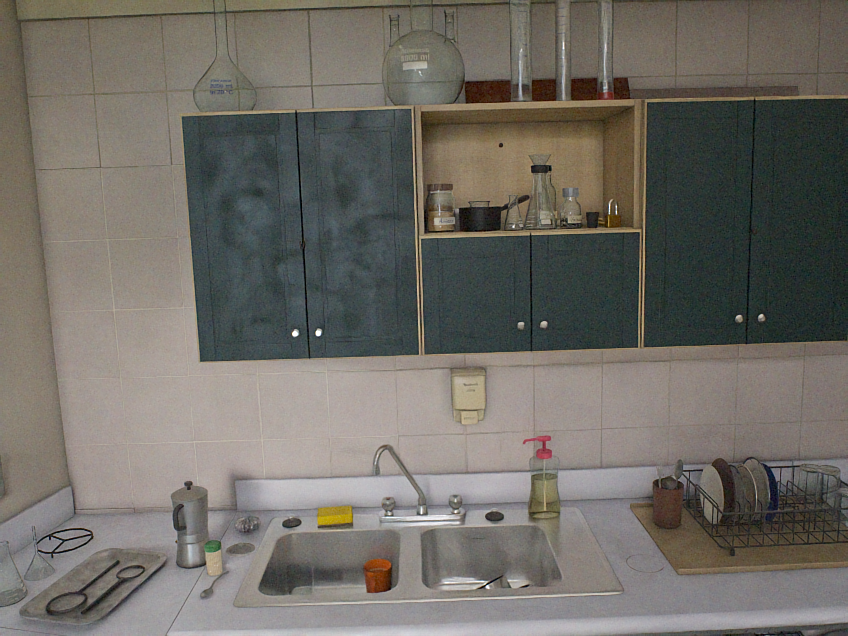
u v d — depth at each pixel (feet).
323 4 6.462
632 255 5.816
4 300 6.329
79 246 6.805
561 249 5.802
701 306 5.886
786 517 6.589
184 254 6.827
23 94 6.535
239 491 7.130
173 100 6.610
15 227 6.454
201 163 5.669
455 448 7.151
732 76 6.630
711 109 5.646
